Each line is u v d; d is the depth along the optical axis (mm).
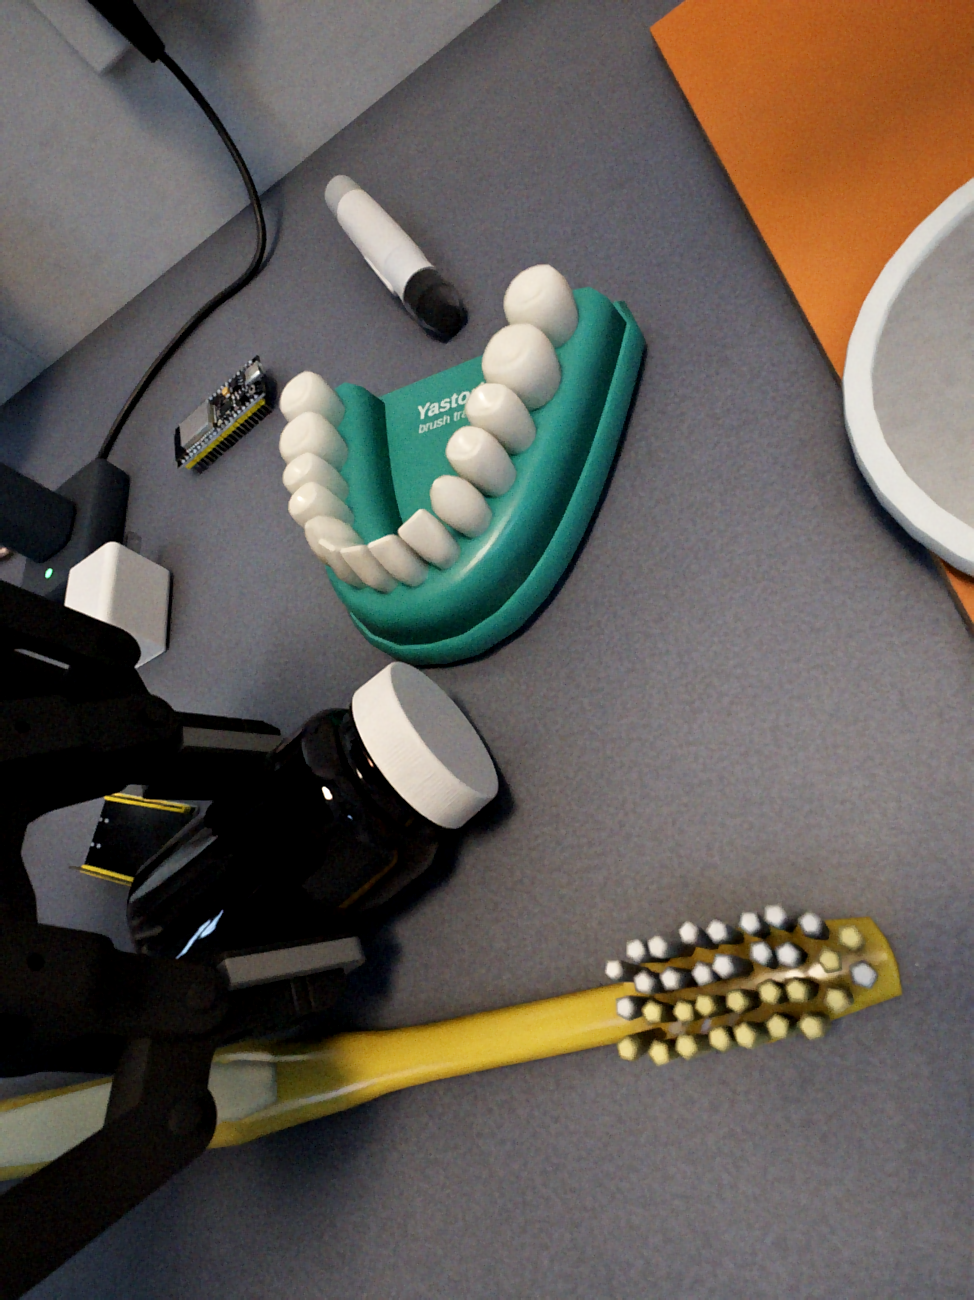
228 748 171
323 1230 163
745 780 150
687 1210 128
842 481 162
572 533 187
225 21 335
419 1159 157
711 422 187
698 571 173
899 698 140
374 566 180
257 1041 177
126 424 386
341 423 229
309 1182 169
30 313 459
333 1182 166
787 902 137
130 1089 122
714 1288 122
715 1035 112
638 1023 136
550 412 181
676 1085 136
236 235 400
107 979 119
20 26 331
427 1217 152
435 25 342
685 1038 114
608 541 190
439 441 223
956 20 184
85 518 330
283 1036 188
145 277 443
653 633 174
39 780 139
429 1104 161
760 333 188
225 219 416
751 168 203
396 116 348
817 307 175
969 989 118
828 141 192
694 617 169
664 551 180
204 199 405
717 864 147
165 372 383
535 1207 141
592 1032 139
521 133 284
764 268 195
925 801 131
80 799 159
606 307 192
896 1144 116
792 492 167
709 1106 132
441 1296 145
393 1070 156
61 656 155
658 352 205
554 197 257
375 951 183
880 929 128
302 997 150
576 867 163
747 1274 120
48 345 481
